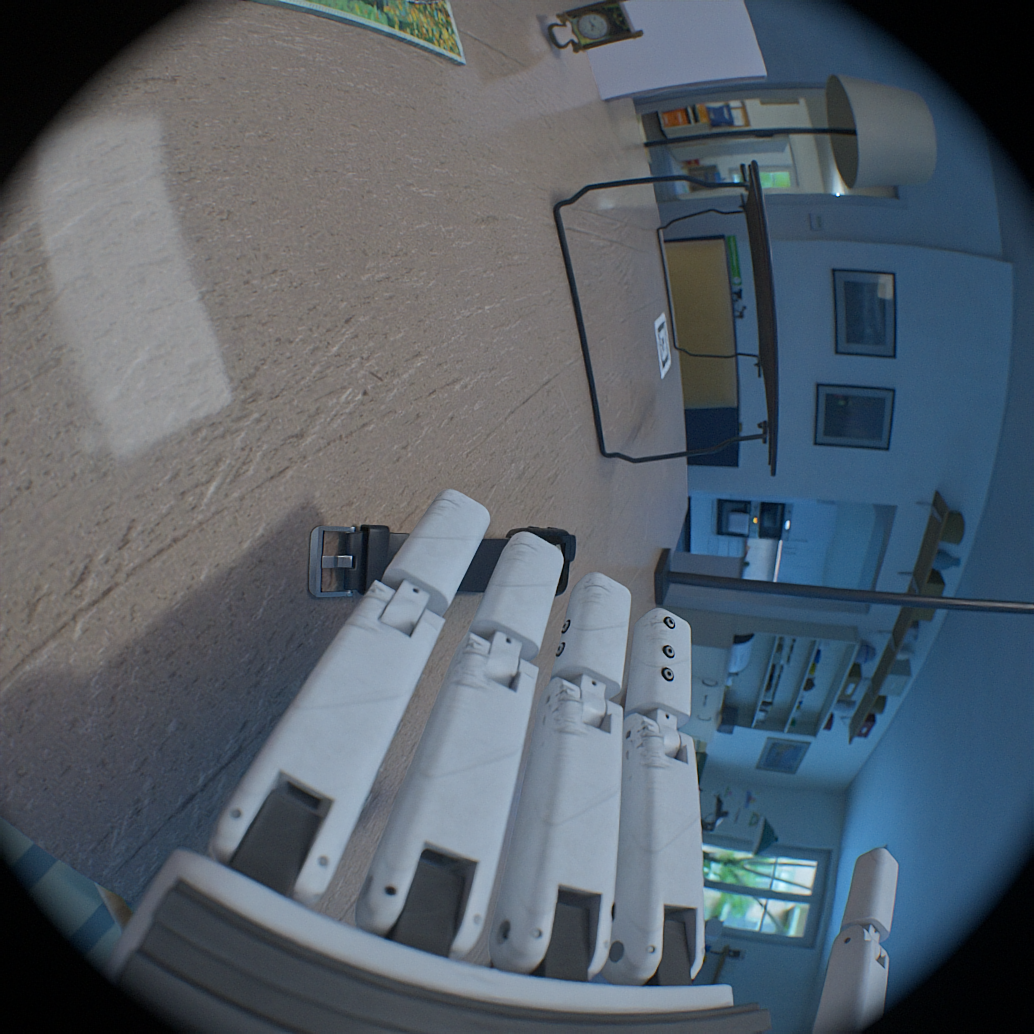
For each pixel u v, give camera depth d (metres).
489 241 0.195
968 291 1.493
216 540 0.100
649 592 0.560
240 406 0.103
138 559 0.081
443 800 0.051
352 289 0.131
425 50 0.128
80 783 0.059
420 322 0.162
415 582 0.081
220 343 0.094
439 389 0.176
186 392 0.088
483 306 0.197
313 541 0.128
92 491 0.069
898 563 2.573
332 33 0.088
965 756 1.662
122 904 0.303
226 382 0.098
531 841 0.054
